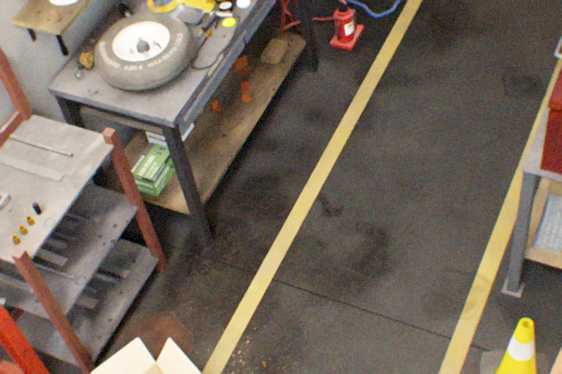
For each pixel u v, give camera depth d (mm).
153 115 3427
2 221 3178
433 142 4317
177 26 3524
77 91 3575
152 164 3997
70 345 3469
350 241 4002
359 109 4527
